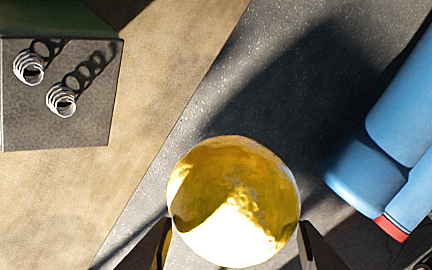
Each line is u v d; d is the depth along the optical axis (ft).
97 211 1.324
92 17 0.691
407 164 4.468
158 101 1.100
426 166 5.196
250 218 0.507
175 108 1.133
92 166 1.191
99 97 0.695
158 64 1.019
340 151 4.862
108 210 1.335
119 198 1.313
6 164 1.096
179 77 1.065
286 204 0.515
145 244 0.571
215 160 0.546
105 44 0.629
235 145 0.555
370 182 4.615
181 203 0.578
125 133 1.144
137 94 1.066
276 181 0.513
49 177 1.171
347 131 4.914
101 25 0.656
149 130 1.161
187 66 1.047
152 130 1.164
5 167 1.101
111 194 1.291
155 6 0.905
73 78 0.656
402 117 4.236
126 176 1.257
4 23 0.610
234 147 0.552
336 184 4.845
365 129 4.627
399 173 4.481
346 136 4.846
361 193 4.703
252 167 0.517
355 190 4.716
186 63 1.040
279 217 0.506
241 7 0.961
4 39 0.576
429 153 5.143
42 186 1.186
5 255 1.333
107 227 1.389
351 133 4.788
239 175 0.516
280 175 0.519
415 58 4.063
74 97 0.659
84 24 0.648
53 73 0.639
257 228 0.501
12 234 1.280
